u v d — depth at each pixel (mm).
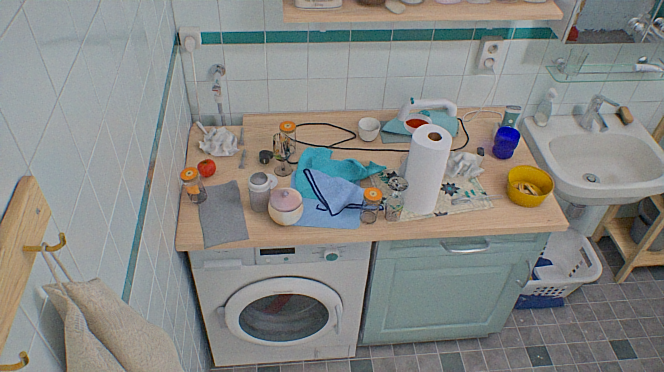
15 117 668
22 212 634
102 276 970
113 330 776
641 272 2739
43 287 693
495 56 1970
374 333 2196
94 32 981
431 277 1949
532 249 1885
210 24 1817
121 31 1159
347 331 2173
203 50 1883
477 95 2141
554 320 2521
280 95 2050
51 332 746
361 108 2131
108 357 787
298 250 1762
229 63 1930
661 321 2538
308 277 1895
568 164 2227
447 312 2136
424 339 2409
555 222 1747
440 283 1983
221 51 1893
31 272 694
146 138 1344
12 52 667
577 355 2398
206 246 1621
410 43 1943
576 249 2612
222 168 1867
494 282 2014
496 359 2370
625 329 2500
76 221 857
